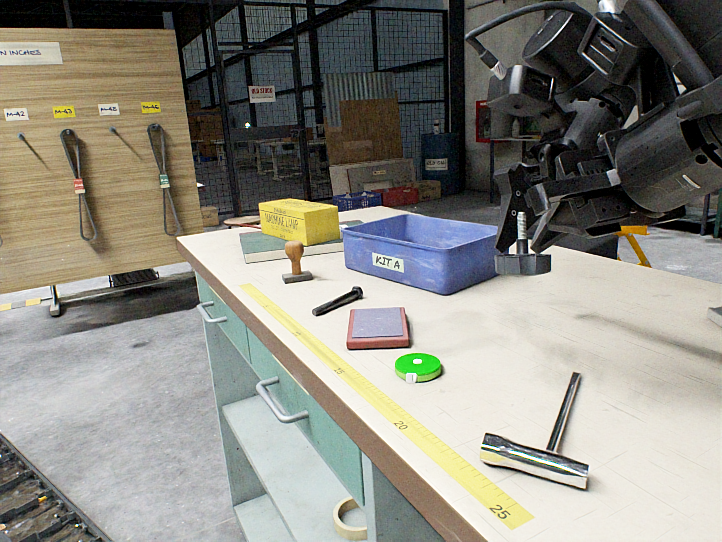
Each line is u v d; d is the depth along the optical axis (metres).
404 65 8.648
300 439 1.273
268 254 1.050
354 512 1.026
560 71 0.469
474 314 0.713
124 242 2.540
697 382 0.507
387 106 7.415
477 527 0.350
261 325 0.741
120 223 2.513
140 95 2.433
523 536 0.339
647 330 0.629
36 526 1.428
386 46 9.162
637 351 0.578
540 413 0.474
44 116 2.271
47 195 2.342
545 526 0.346
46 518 1.457
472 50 7.304
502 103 0.464
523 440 0.437
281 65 13.597
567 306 0.720
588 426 0.450
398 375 0.553
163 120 2.504
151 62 2.425
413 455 0.427
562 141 0.453
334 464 0.666
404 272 0.842
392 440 0.449
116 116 2.405
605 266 0.883
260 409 1.417
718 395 0.483
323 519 1.012
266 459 1.205
